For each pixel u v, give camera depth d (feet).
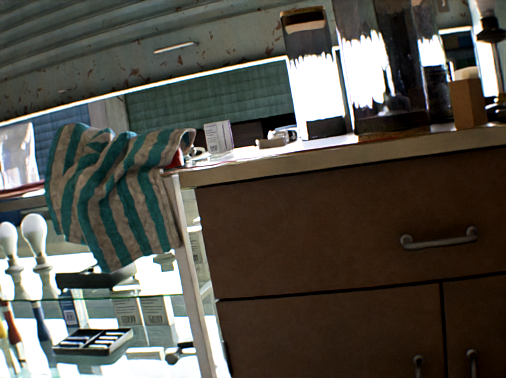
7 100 6.907
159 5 6.127
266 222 2.637
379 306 2.549
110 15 6.307
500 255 2.351
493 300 2.390
